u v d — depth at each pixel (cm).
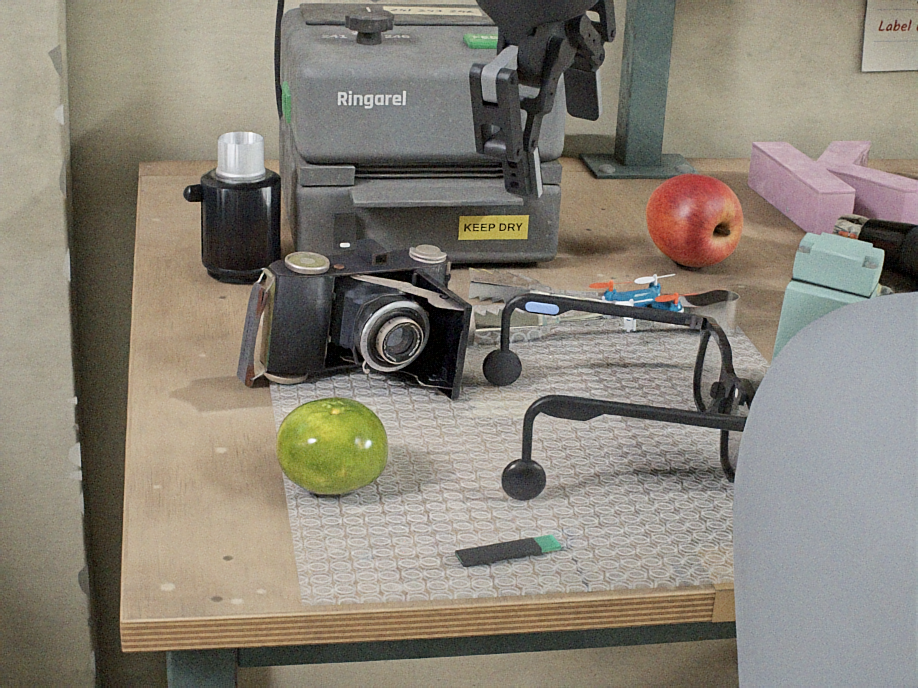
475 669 167.0
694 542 81.5
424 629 75.4
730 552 80.6
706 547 81.0
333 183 110.9
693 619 77.8
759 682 35.2
